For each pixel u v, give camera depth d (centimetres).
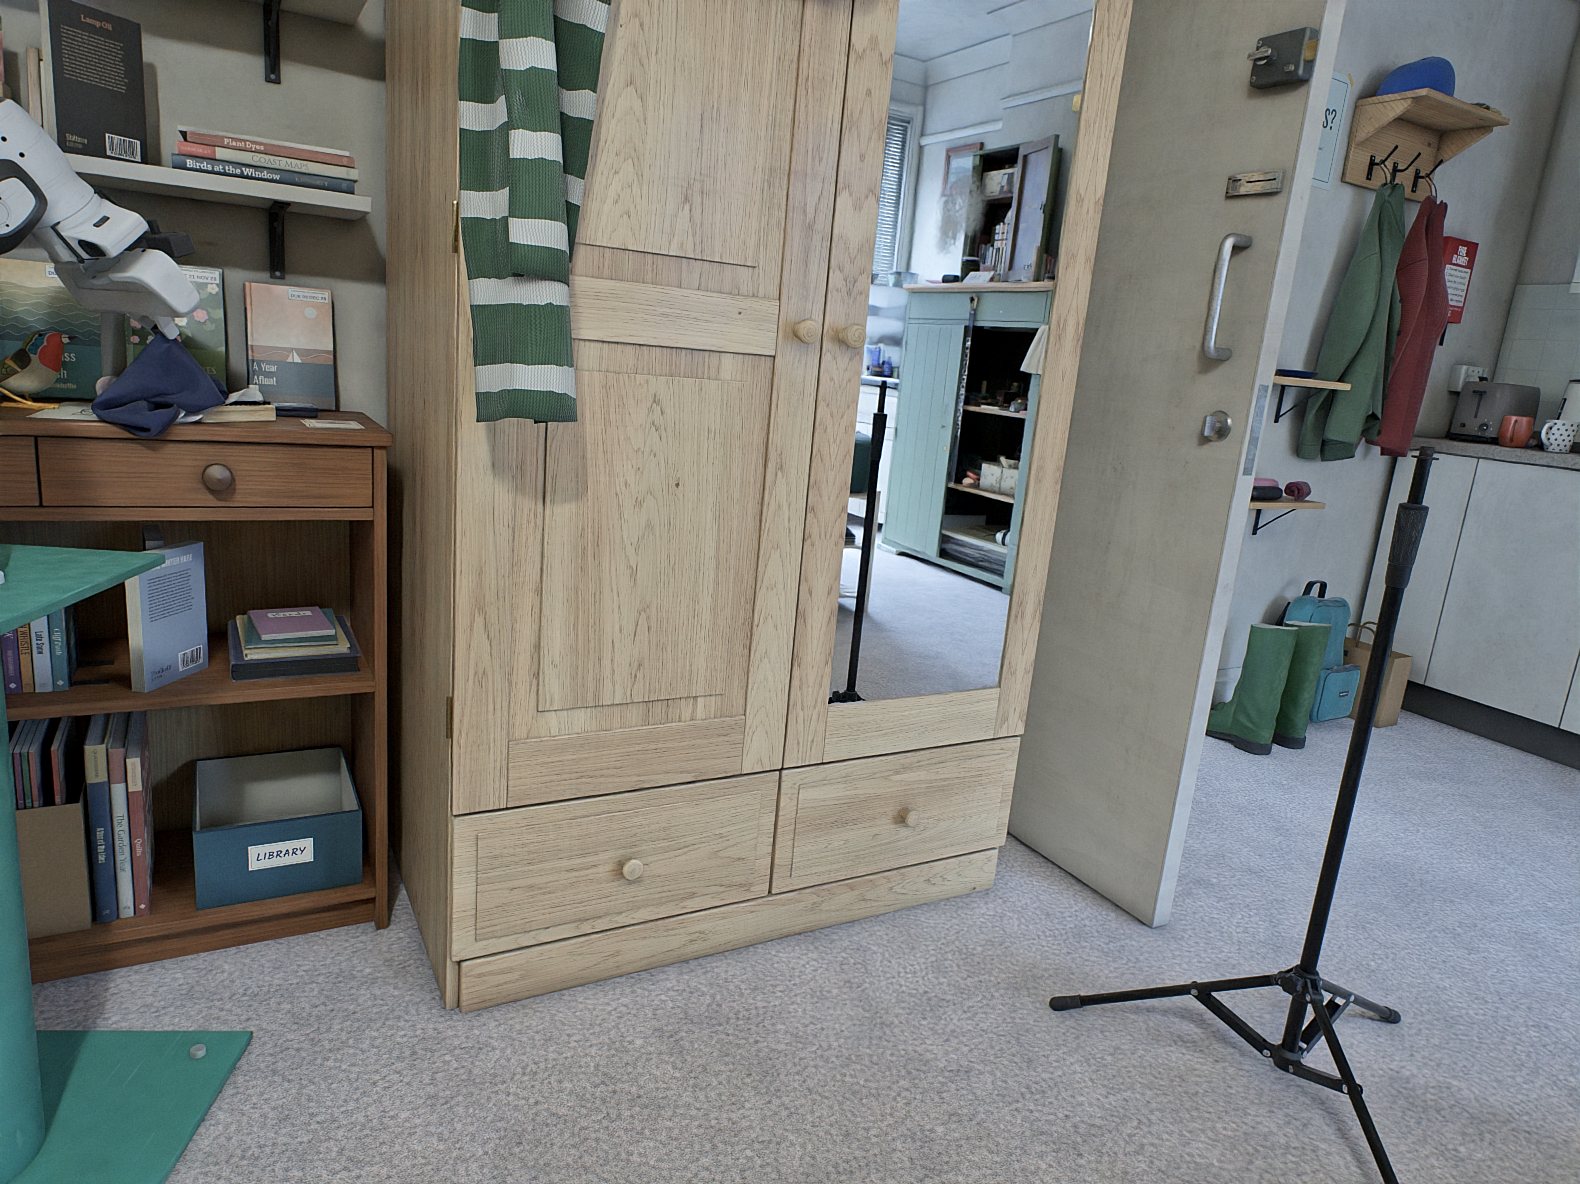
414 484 156.4
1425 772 284.2
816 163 143.4
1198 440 175.6
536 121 113.9
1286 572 322.1
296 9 157.9
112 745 147.3
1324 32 154.0
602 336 134.3
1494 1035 166.5
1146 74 182.4
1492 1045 163.9
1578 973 187.6
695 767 157.8
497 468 131.8
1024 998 164.9
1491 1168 137.1
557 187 115.6
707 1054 145.2
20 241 115.7
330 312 169.8
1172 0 177.0
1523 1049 163.6
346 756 189.4
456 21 119.9
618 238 132.4
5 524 155.7
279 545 175.2
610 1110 133.0
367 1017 146.4
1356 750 136.5
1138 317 186.0
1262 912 199.2
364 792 174.3
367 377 177.9
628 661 147.9
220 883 155.4
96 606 164.1
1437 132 303.3
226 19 156.0
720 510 149.3
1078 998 160.5
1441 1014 171.0
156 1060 132.7
